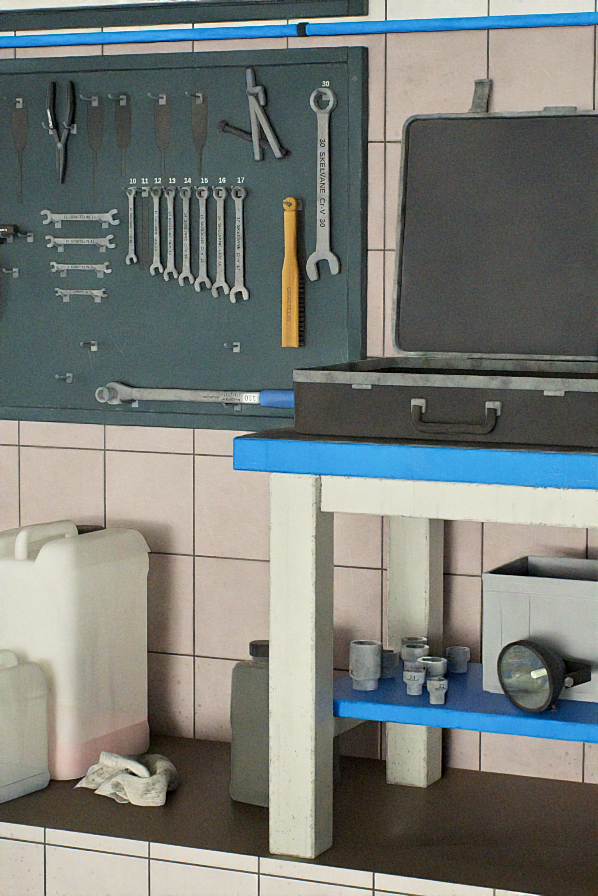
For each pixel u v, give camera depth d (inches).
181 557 167.30
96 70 165.45
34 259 169.75
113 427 168.82
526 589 138.99
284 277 159.01
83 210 167.53
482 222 150.55
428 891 131.64
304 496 133.68
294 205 158.20
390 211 157.54
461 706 136.71
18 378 171.32
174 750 164.33
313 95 157.74
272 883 136.09
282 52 158.74
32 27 167.37
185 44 163.30
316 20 158.66
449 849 138.06
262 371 162.30
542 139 148.95
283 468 134.55
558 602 138.16
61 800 149.71
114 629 158.32
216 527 165.79
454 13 154.17
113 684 158.57
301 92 158.98
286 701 135.44
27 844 143.54
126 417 166.90
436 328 151.70
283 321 159.34
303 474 133.88
